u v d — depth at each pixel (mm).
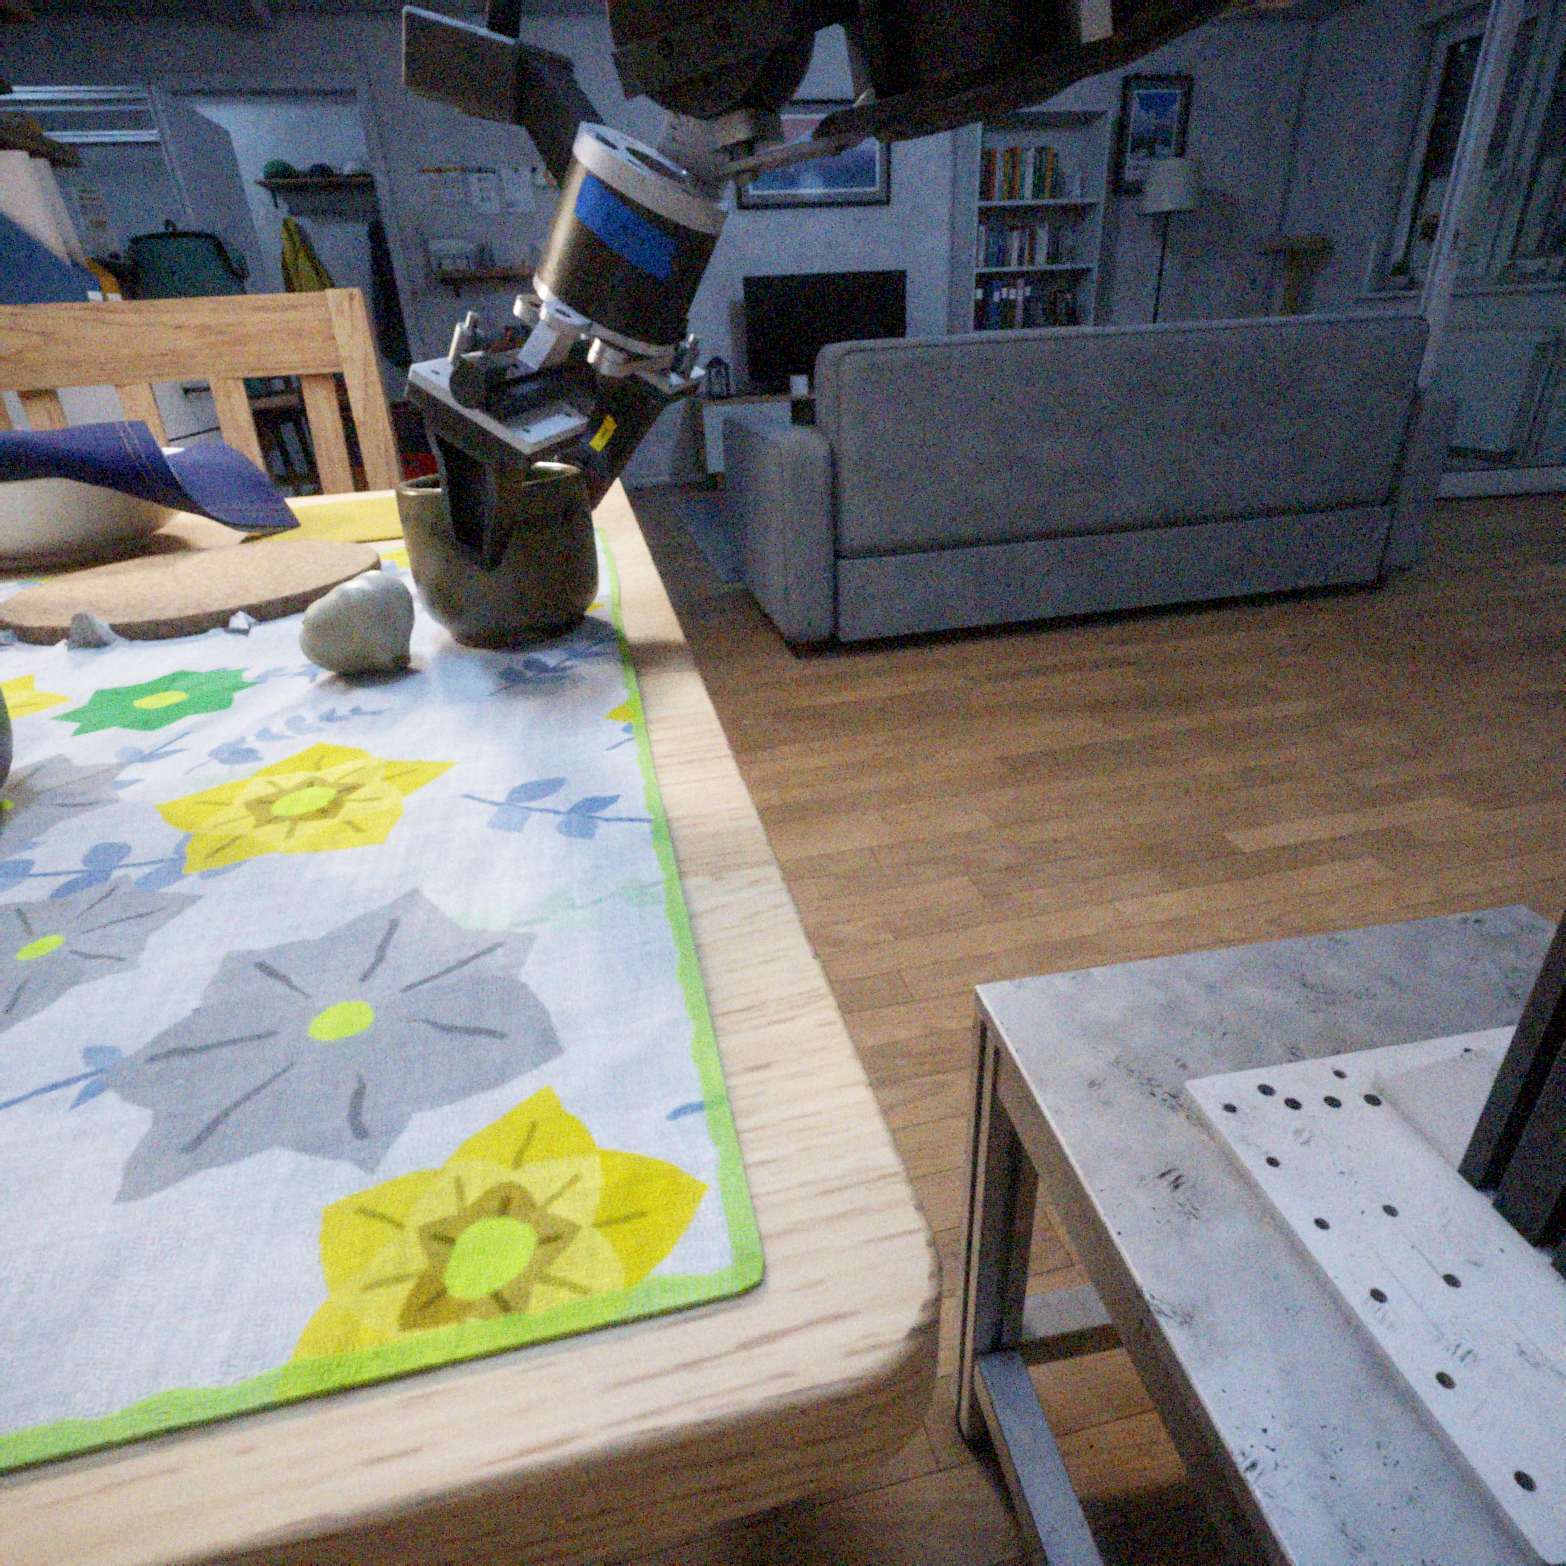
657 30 280
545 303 313
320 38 4433
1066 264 5340
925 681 2402
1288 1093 483
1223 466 2584
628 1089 163
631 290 317
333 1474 111
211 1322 128
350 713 339
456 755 299
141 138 4071
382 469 996
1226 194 5668
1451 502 4112
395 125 4639
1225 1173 453
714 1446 115
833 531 2454
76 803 280
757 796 1859
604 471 425
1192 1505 726
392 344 6561
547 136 310
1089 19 283
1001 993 580
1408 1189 428
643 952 199
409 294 4952
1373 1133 458
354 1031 181
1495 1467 326
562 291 320
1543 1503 315
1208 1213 433
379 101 4584
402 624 367
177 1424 116
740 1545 716
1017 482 2465
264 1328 127
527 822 255
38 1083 172
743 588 3350
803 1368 119
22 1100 168
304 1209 144
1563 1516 312
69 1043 182
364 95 4552
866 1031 1228
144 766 304
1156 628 2705
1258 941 1361
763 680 2468
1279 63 5413
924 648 2643
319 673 381
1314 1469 336
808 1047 172
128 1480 111
